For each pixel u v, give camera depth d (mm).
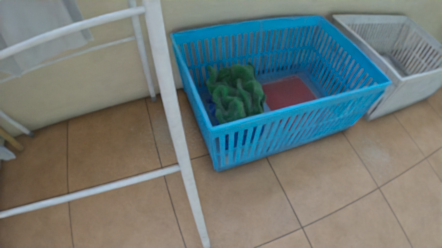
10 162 668
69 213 594
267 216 623
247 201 647
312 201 649
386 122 832
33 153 696
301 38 827
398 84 625
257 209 634
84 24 188
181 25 678
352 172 704
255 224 610
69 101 732
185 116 808
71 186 641
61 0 336
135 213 612
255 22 717
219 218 617
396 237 577
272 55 844
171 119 284
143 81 796
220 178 684
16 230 540
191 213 622
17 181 631
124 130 766
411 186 674
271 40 792
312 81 917
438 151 760
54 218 579
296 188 672
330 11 809
